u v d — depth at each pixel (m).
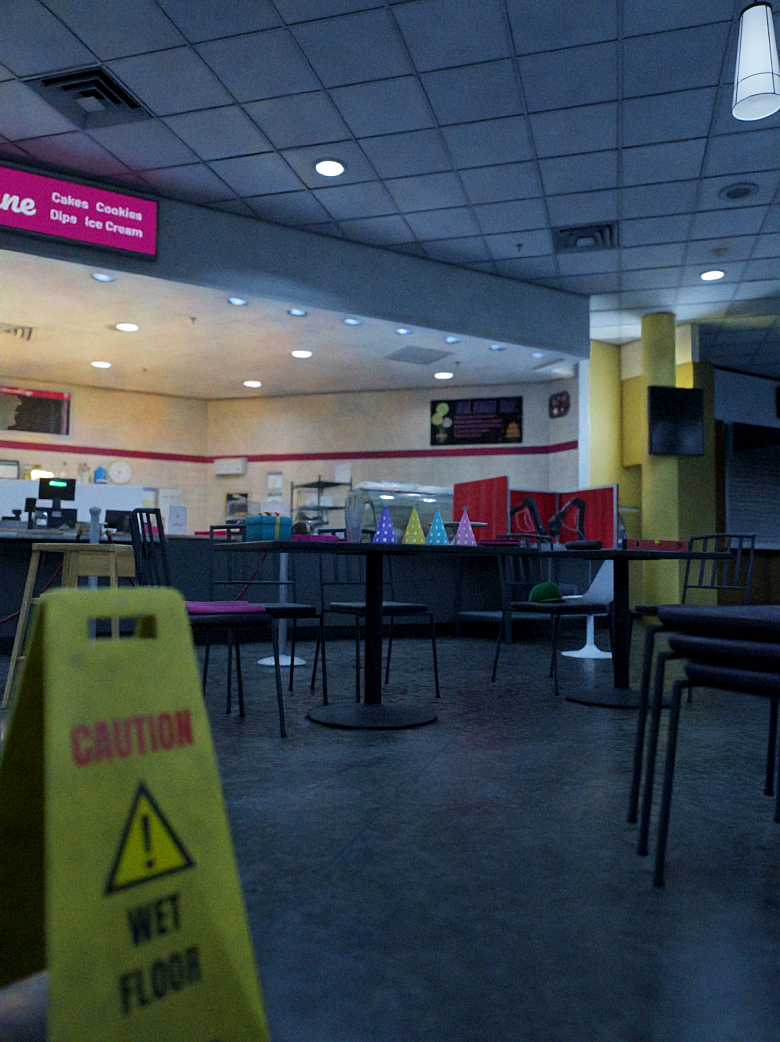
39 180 5.982
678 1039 1.082
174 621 1.139
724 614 1.544
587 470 9.485
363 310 7.386
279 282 6.989
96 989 0.913
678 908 1.503
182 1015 0.977
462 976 1.242
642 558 3.875
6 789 1.051
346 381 10.170
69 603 1.030
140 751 1.040
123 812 0.999
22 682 1.032
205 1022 0.996
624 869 1.695
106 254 6.281
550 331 8.483
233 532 6.678
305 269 7.118
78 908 0.925
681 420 9.177
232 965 1.046
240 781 2.348
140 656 1.082
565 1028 1.105
